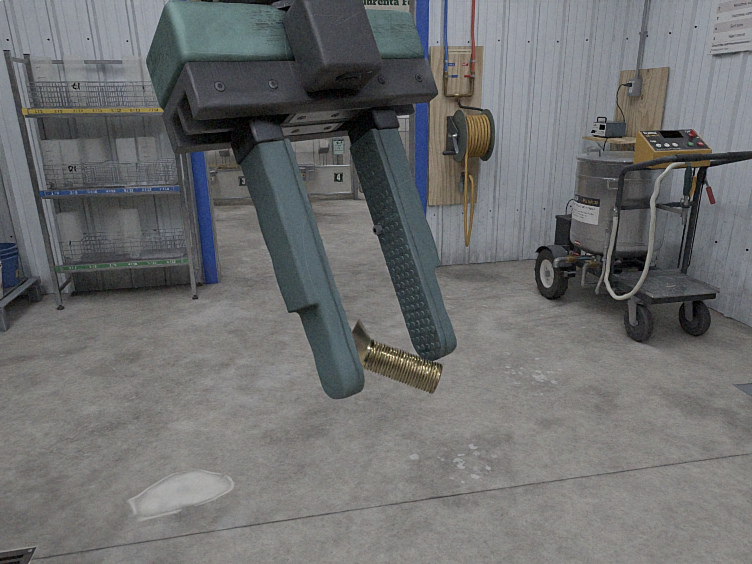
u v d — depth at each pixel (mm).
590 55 4190
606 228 3254
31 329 3369
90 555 1689
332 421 2354
